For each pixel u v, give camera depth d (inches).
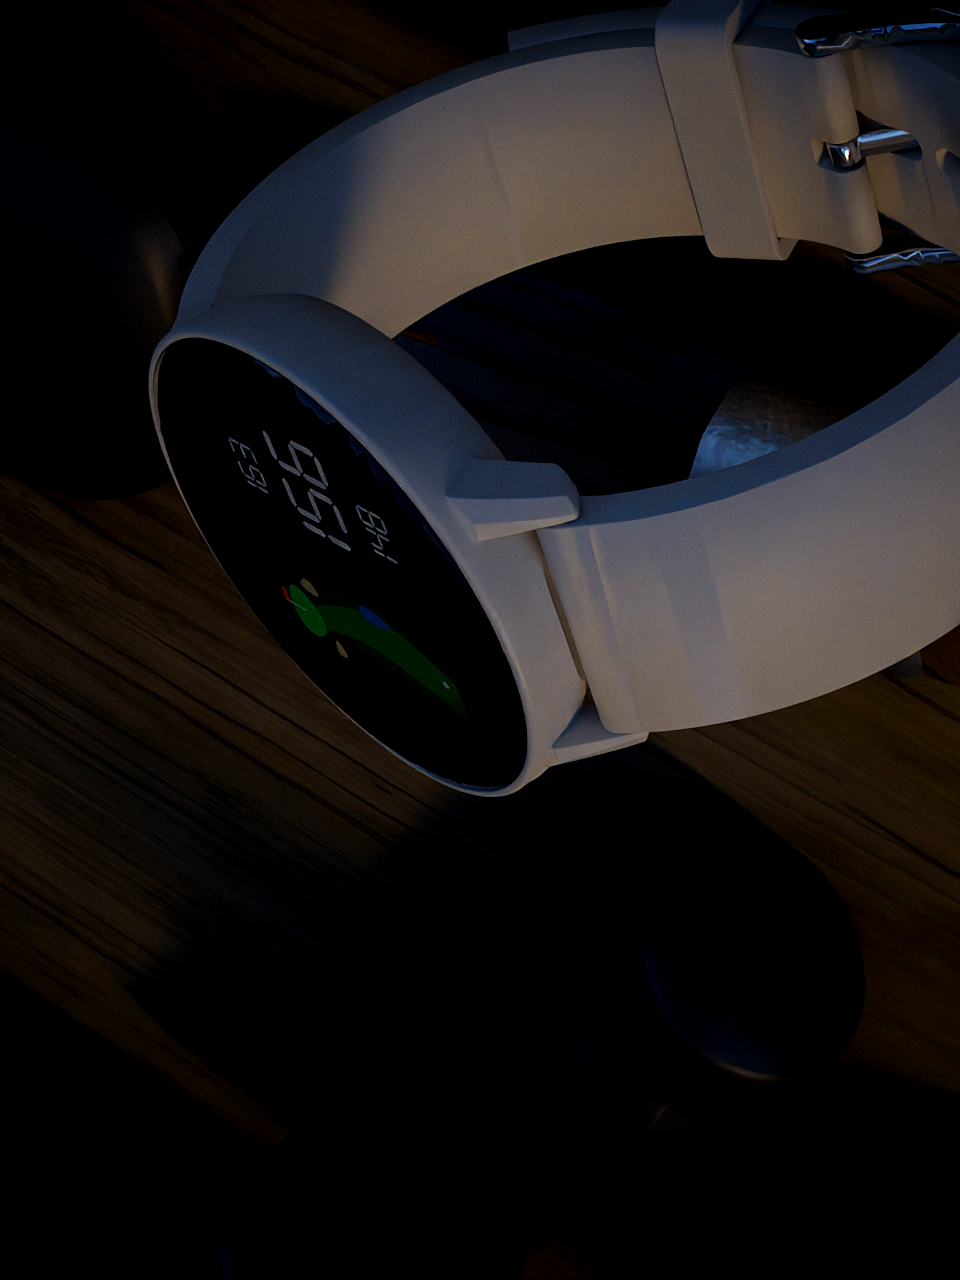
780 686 7.52
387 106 9.19
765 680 7.50
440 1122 14.23
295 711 14.30
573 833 13.57
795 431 9.65
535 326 10.26
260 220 8.88
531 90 9.21
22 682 15.90
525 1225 14.22
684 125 9.10
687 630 7.37
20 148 10.53
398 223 9.36
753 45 8.81
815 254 9.80
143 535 13.91
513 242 9.58
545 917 14.33
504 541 7.28
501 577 7.27
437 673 7.95
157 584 14.19
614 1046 12.54
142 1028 18.62
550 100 9.23
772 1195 15.10
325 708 14.10
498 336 10.18
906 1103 13.59
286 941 16.33
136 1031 18.75
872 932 12.67
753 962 12.18
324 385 7.26
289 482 7.90
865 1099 13.79
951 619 7.60
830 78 8.68
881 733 11.57
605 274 10.52
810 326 10.08
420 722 8.32
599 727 7.74
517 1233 14.32
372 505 7.35
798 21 8.85
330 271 9.23
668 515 7.10
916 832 11.92
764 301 10.12
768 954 12.23
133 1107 18.92
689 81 8.95
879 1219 4.58
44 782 16.70
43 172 10.55
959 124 8.47
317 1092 17.68
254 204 8.94
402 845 14.67
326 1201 15.57
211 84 11.06
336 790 14.65
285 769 14.81
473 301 11.02
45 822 17.12
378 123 9.12
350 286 9.33
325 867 15.36
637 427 9.91
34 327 10.94
